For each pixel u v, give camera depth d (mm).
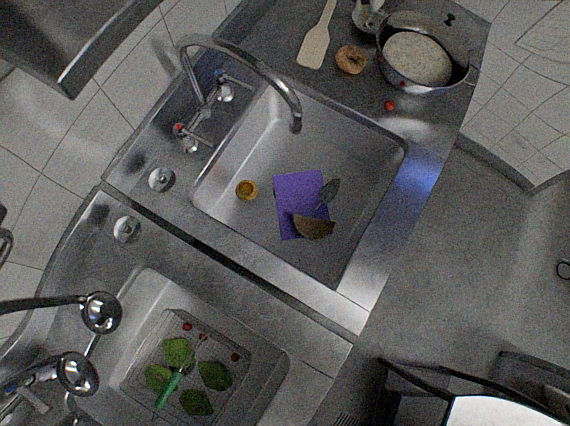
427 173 897
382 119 936
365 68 977
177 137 848
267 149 1192
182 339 1055
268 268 832
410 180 892
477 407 793
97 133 682
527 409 794
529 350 1599
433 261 1734
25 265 626
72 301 423
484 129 1652
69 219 733
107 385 1003
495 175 1857
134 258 836
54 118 540
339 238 1115
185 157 904
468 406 795
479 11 1052
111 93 656
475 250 1749
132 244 844
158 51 717
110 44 217
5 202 500
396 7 1044
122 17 210
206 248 1743
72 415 531
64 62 193
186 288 819
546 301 1667
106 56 221
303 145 1197
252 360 1057
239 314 805
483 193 1829
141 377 1033
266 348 1066
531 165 1607
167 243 846
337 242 1111
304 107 1064
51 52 196
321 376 772
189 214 865
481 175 1855
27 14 204
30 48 197
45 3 207
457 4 1071
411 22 930
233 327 1081
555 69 1079
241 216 1131
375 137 998
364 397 1568
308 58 970
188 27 763
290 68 974
